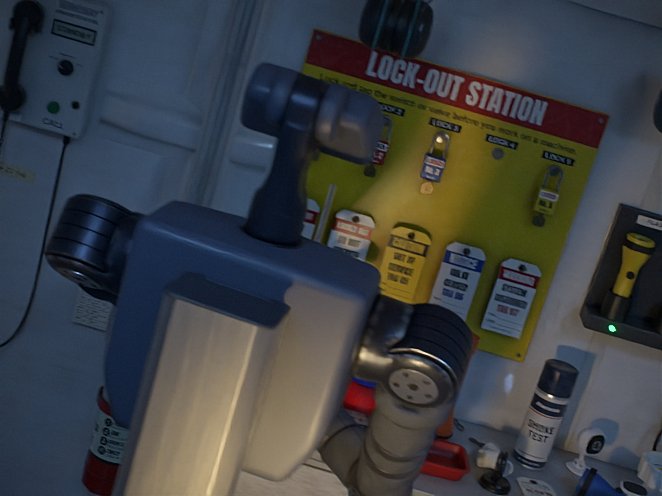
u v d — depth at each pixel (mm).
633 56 2246
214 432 1405
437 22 2256
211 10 2279
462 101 2279
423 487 2129
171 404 1408
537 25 2245
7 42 2276
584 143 2283
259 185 2363
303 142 1484
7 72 2232
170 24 2294
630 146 2290
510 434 2454
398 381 1538
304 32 2279
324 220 2284
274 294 1465
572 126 2276
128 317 1510
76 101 2293
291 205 1510
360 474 1758
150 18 2294
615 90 2265
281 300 1465
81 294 2425
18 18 2217
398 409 1580
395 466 1690
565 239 2334
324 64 2280
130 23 2299
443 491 2135
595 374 2411
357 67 2277
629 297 2323
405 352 1516
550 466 2361
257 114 1538
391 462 1687
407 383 1535
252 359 1381
